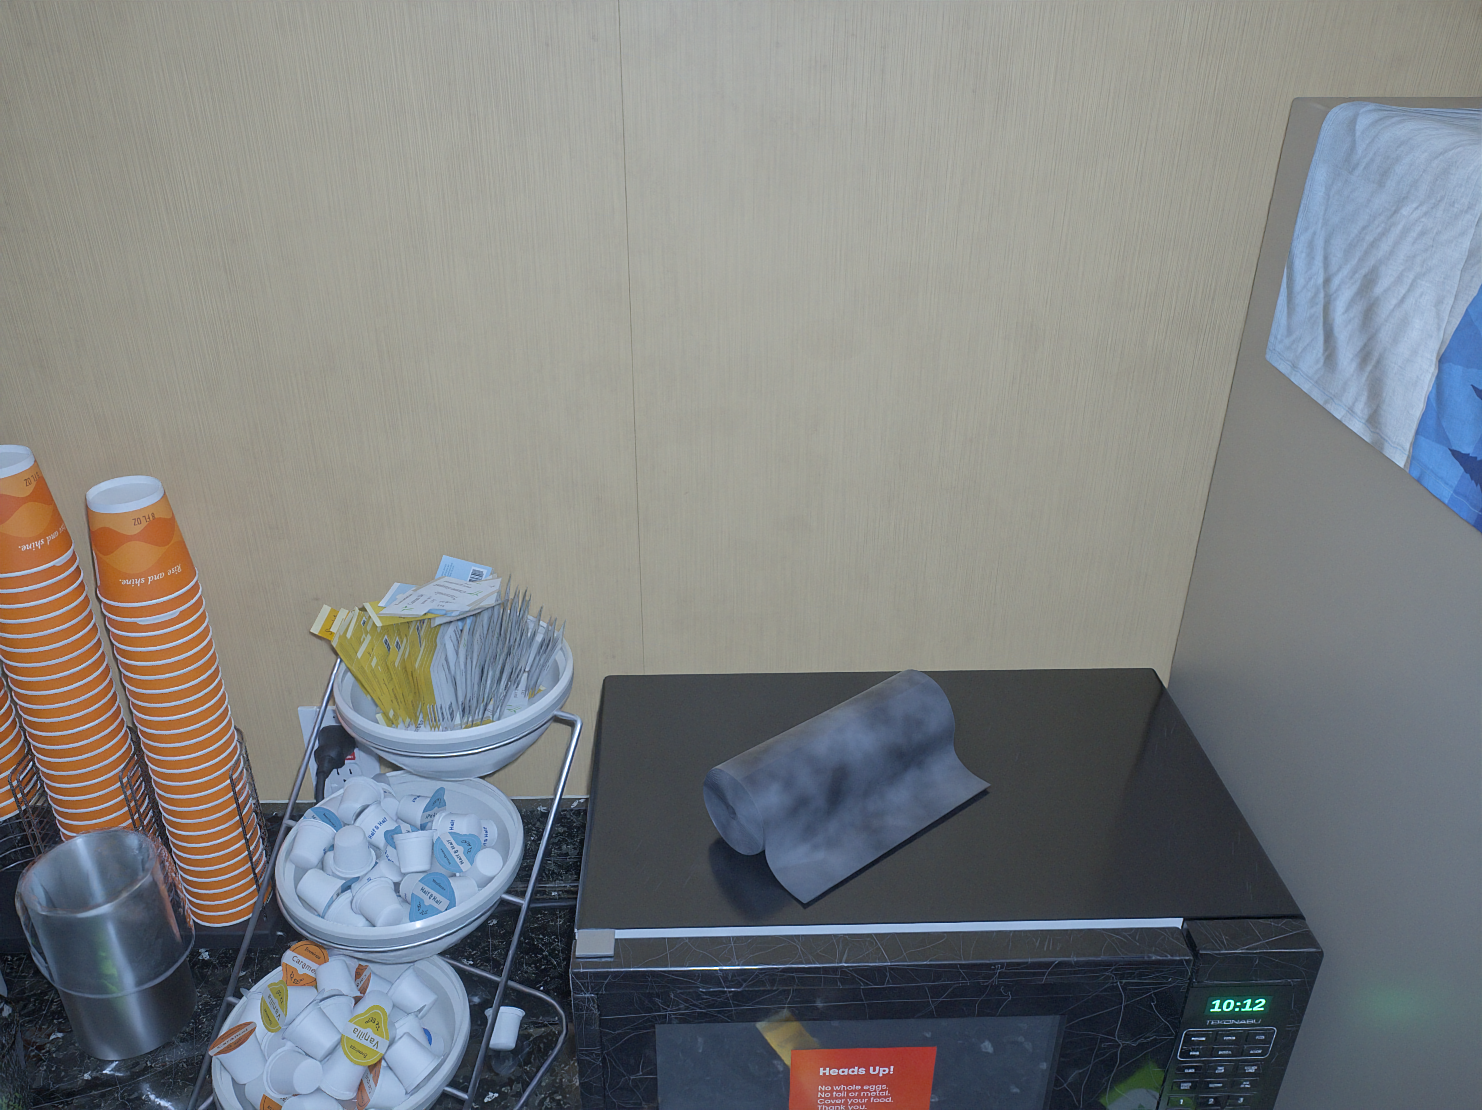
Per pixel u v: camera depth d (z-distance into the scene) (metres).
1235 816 0.948
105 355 1.013
